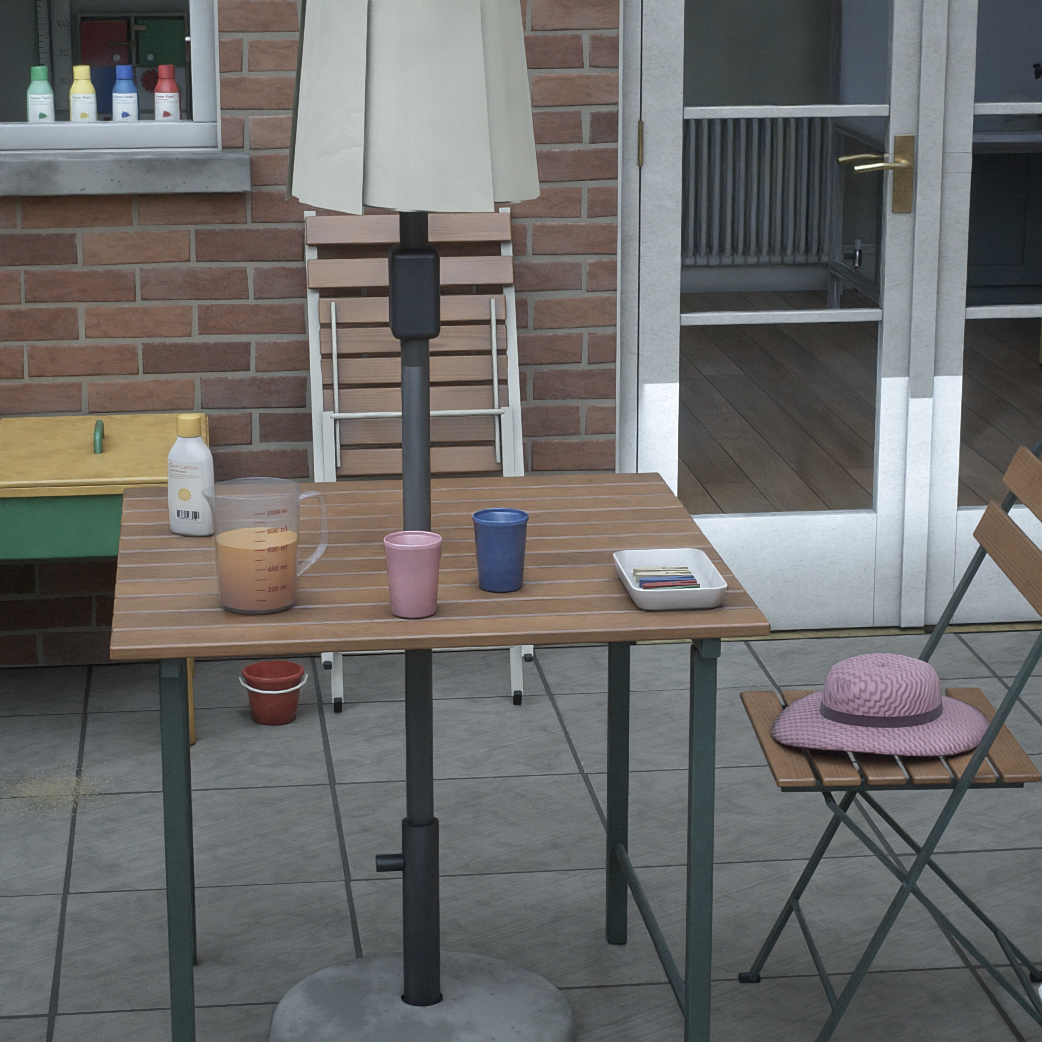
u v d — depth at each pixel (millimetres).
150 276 5312
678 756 4955
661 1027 3841
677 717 5171
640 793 4769
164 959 4074
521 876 4390
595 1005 3913
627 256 5450
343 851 4505
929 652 3864
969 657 5541
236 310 5352
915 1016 3875
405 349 3513
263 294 5349
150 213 5281
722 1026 3845
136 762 4929
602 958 4075
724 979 4005
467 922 4208
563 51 5301
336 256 5347
